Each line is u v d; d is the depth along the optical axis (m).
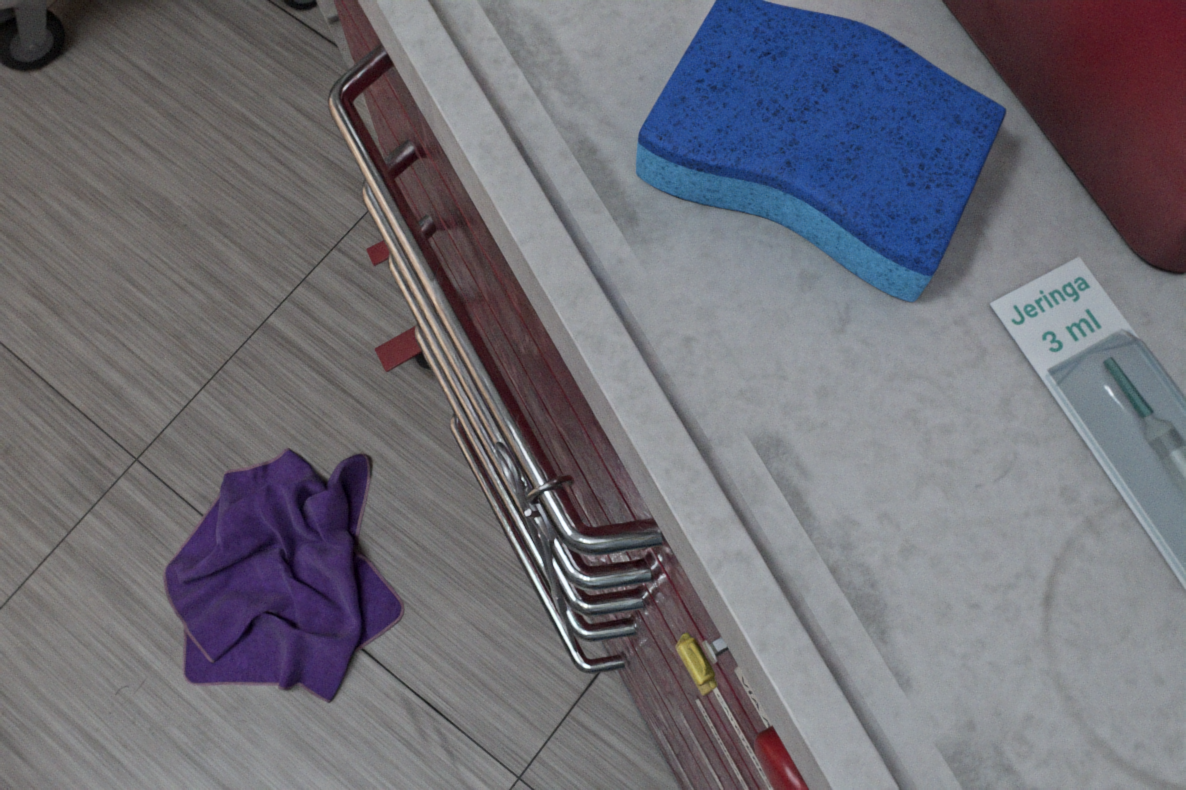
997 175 0.362
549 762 1.216
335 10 1.401
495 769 1.214
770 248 0.353
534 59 0.377
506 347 0.682
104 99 1.507
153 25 1.549
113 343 1.384
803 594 0.316
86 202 1.452
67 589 1.279
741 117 0.338
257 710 1.234
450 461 1.333
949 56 0.378
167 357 1.378
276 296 1.406
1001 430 0.333
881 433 0.332
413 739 1.224
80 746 1.220
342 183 1.461
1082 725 0.304
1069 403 0.334
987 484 0.327
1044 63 0.346
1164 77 0.300
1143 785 0.298
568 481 0.486
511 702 1.238
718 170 0.335
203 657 1.252
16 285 1.412
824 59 0.345
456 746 1.222
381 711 1.235
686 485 0.319
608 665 0.969
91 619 1.268
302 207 1.449
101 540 1.299
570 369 0.364
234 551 1.257
